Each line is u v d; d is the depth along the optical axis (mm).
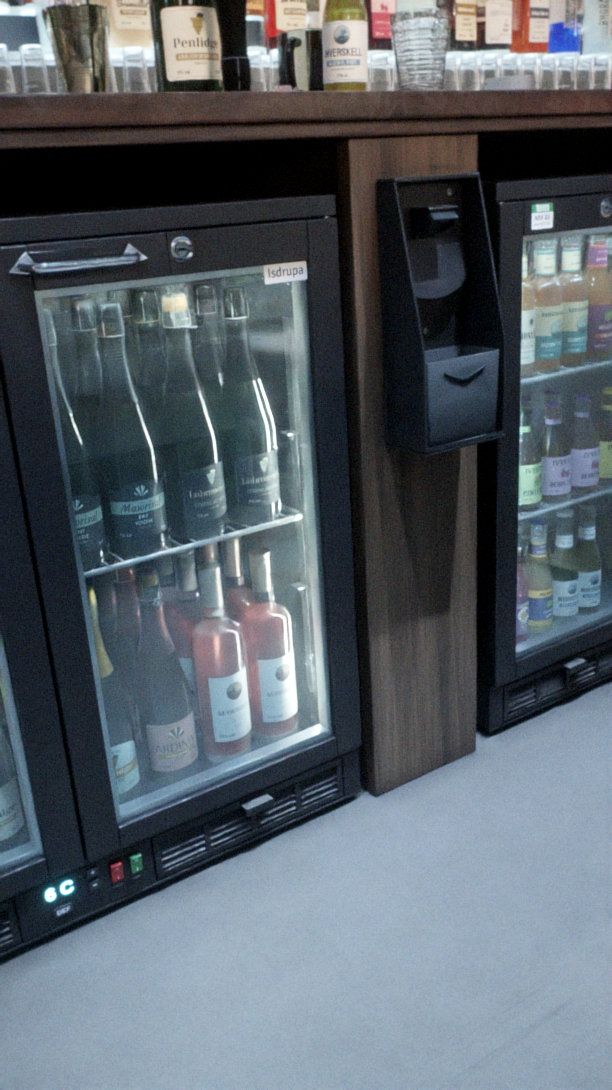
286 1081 1053
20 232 1006
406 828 1449
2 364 1027
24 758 1173
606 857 1361
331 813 1495
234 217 1135
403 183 1240
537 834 1418
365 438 1322
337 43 1231
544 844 1396
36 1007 1171
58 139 978
